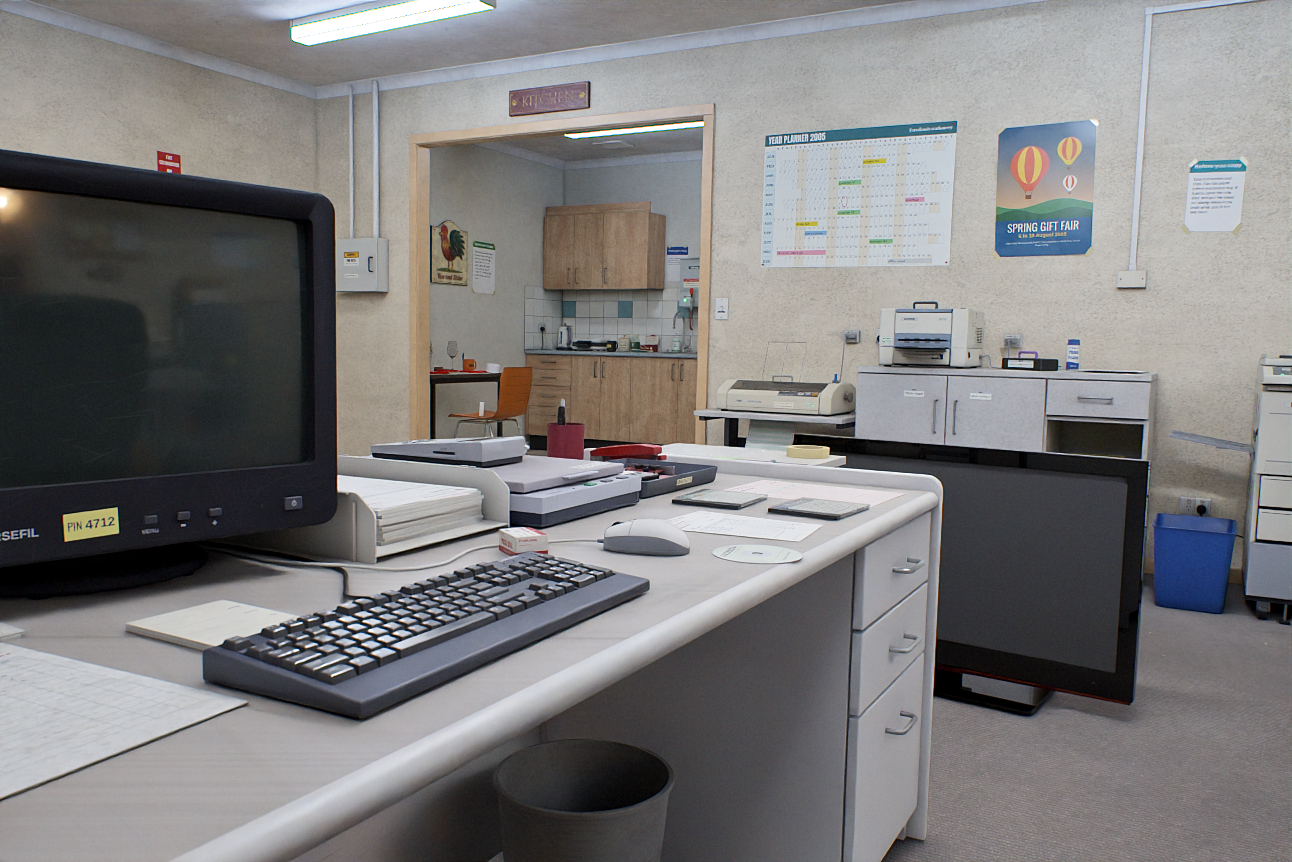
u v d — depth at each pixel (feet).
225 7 16.904
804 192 17.168
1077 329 15.272
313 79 21.534
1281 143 13.861
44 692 2.530
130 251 3.332
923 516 6.298
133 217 3.335
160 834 1.846
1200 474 14.622
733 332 17.993
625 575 3.711
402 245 21.535
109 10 17.188
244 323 3.646
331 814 2.011
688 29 17.575
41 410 3.169
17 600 3.421
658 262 29.199
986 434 14.310
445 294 26.626
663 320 29.698
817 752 5.460
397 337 21.789
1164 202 14.592
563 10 16.702
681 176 29.113
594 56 18.907
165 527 3.452
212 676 2.620
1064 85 15.115
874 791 5.701
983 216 15.807
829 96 16.848
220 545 4.328
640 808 4.973
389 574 3.906
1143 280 14.699
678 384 27.509
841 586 5.327
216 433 3.603
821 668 5.414
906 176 16.305
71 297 3.206
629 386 28.254
